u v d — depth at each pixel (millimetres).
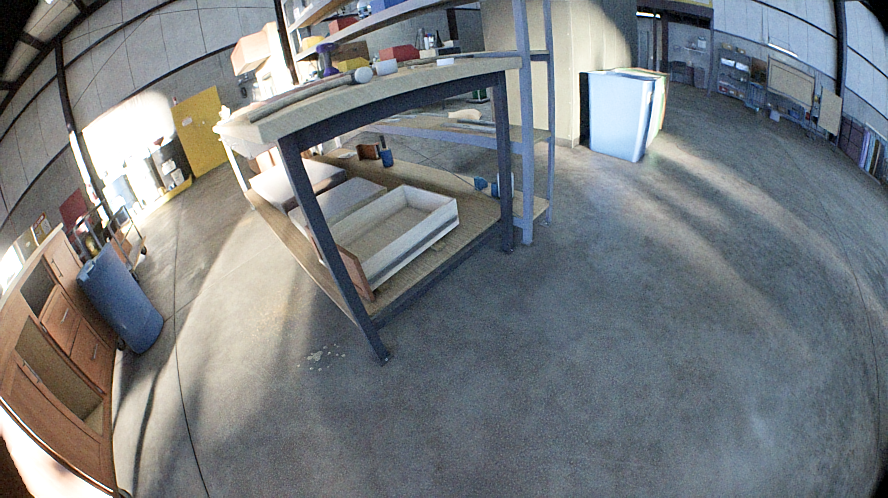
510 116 2706
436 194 1270
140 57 2701
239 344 1157
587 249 1380
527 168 1216
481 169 2259
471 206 1433
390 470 725
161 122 3709
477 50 9290
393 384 966
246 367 1051
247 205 2526
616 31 2461
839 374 415
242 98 4933
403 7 1111
